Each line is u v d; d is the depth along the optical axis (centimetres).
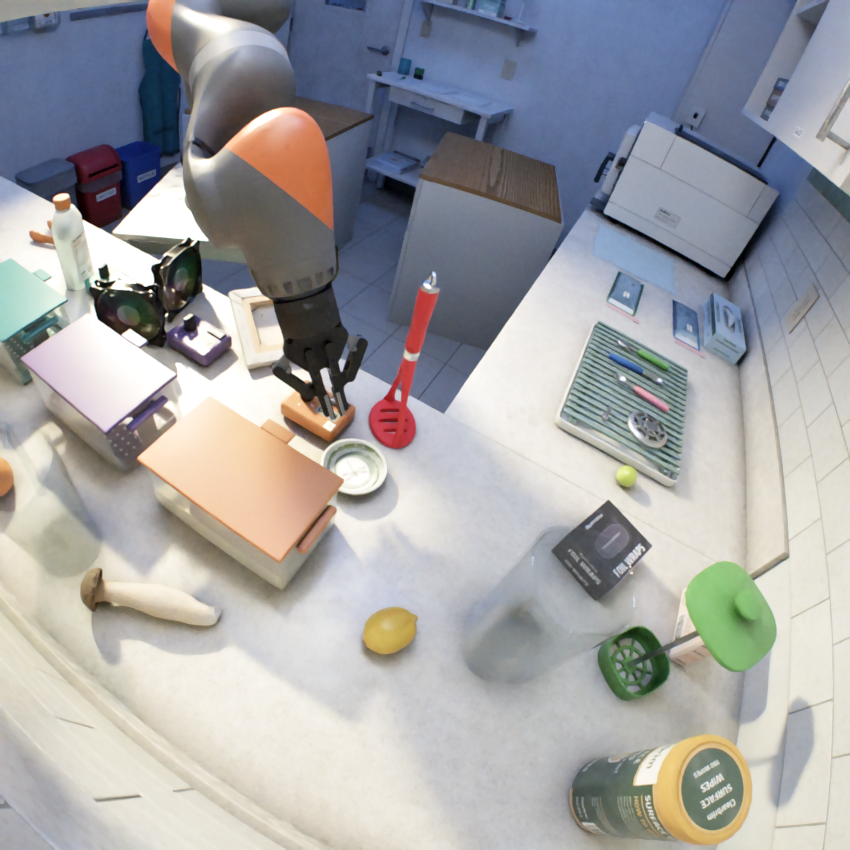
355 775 43.8
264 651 50.6
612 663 58.6
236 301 79.5
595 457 83.7
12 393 62.4
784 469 78.8
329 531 63.0
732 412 104.9
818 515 62.8
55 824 10.3
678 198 148.3
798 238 113.1
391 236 297.4
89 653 44.1
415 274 217.0
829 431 69.3
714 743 35.0
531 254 199.5
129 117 237.2
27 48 155.4
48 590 46.9
